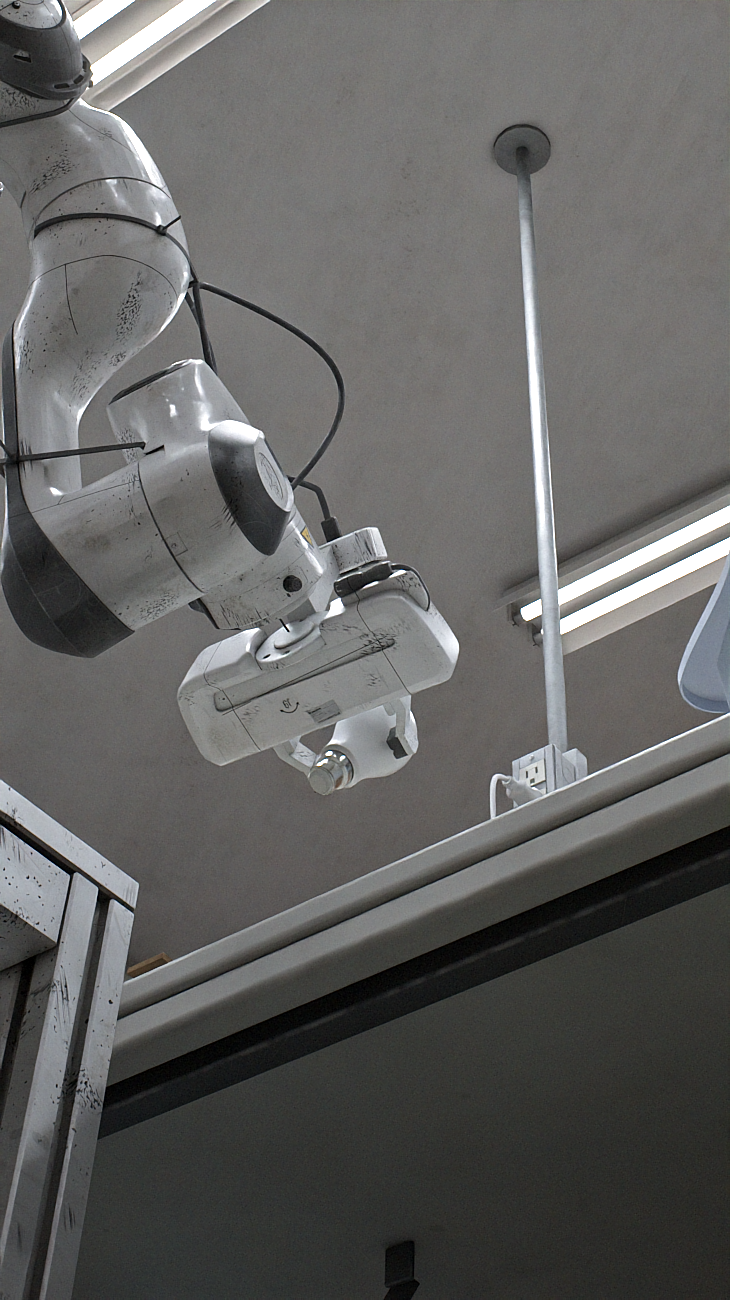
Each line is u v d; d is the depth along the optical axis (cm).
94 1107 72.0
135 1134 113.8
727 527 356.3
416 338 332.5
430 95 301.0
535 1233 121.5
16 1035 73.6
